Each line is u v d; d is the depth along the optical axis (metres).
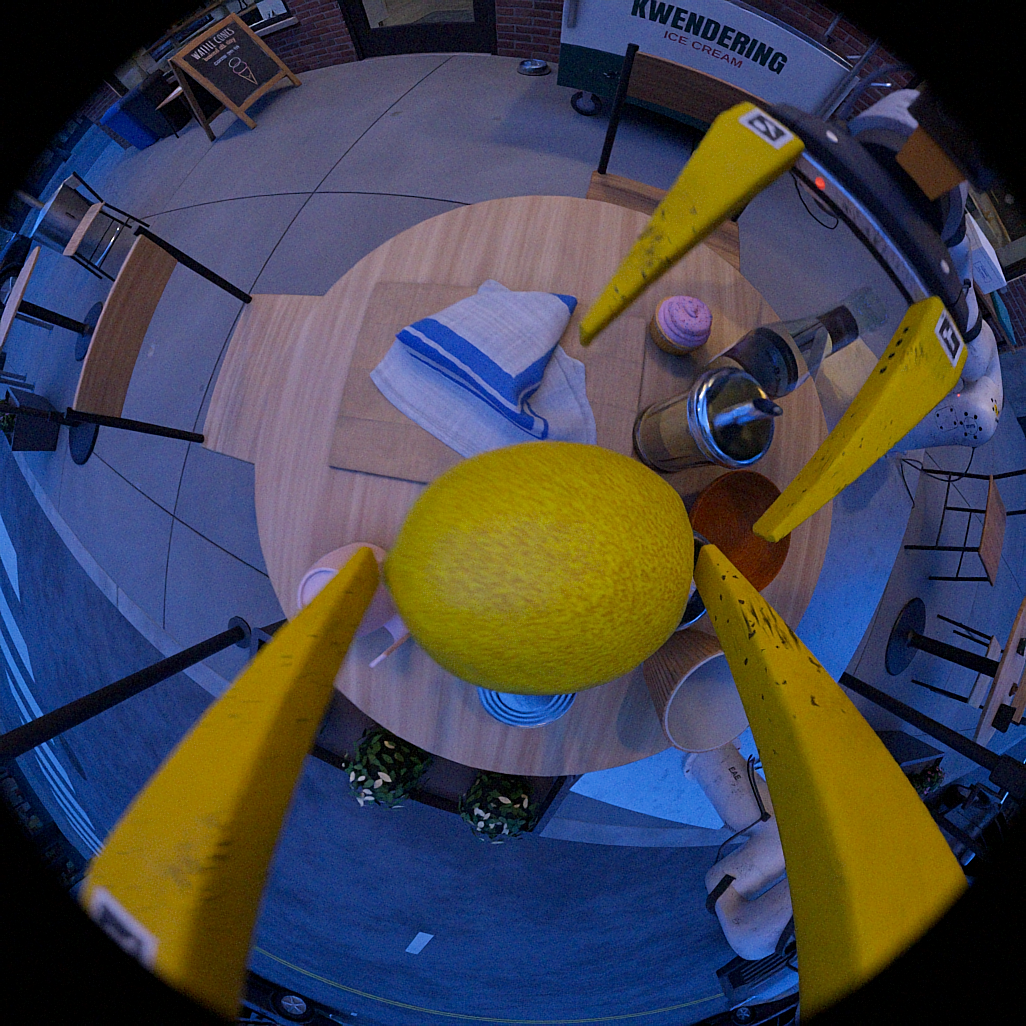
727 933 0.176
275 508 0.357
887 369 0.080
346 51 0.931
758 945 0.134
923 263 0.060
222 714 0.051
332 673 0.077
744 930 0.164
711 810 0.541
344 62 1.038
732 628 0.078
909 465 0.526
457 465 0.104
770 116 0.065
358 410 0.350
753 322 0.351
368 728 0.731
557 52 0.964
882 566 0.531
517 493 0.084
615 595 0.077
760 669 0.063
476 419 0.347
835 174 0.066
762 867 0.246
